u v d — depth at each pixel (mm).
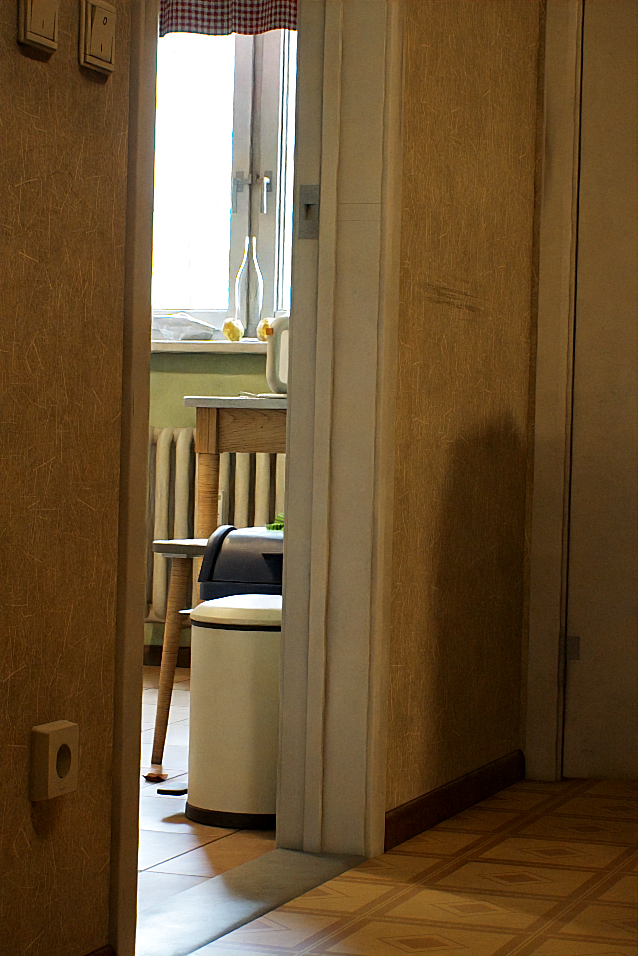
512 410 4462
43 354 2529
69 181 2577
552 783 4526
